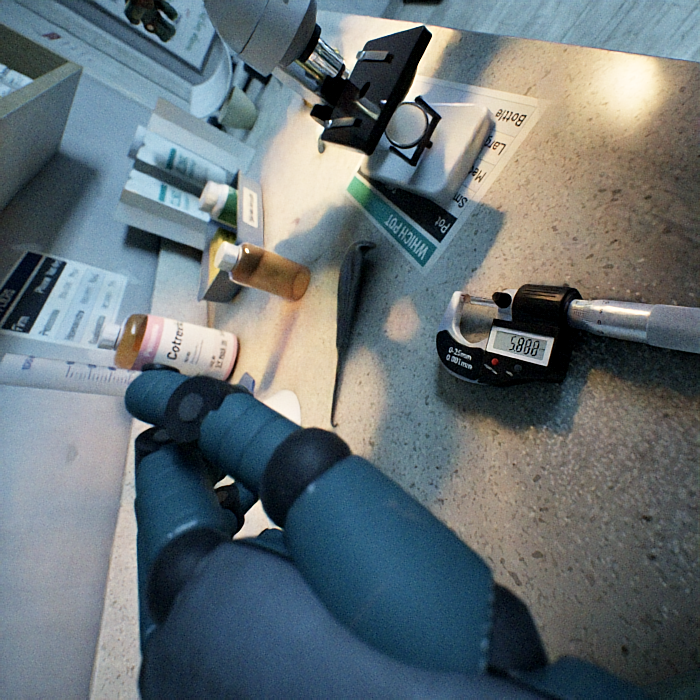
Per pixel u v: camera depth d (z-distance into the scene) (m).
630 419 0.161
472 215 0.268
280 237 0.552
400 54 0.235
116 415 0.496
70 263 0.650
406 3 2.596
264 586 0.062
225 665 0.055
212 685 0.055
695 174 0.170
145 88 2.023
